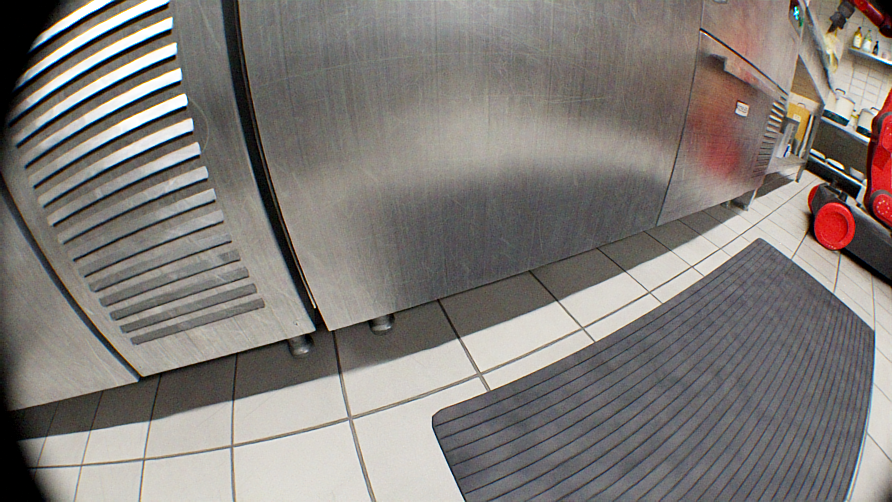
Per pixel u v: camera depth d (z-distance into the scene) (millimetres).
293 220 241
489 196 319
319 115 203
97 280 158
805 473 208
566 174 347
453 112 250
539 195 348
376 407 387
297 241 253
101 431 237
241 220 222
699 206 573
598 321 512
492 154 291
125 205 151
